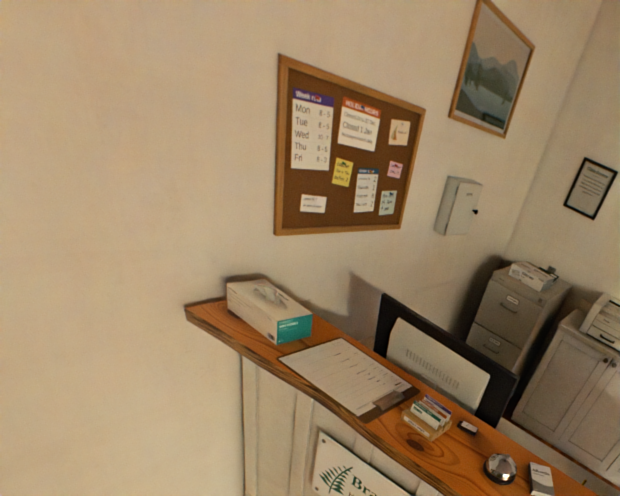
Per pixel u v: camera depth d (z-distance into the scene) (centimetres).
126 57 71.9
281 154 104.9
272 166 106.3
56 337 86.3
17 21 60.1
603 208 249.3
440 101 147.1
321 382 98.3
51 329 84.7
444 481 87.8
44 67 64.7
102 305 90.3
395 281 188.2
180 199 92.0
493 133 186.8
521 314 239.2
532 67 187.1
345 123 117.0
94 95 71.2
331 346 111.6
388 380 108.6
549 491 95.0
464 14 133.9
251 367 127.3
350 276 158.4
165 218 91.5
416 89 134.1
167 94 79.7
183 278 102.6
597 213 251.5
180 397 121.7
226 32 82.2
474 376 120.1
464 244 228.3
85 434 103.2
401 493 116.4
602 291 270.9
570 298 282.8
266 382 128.8
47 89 66.2
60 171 72.8
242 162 99.2
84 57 67.7
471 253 243.1
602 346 240.5
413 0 114.8
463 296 270.1
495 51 157.3
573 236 264.4
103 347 95.4
